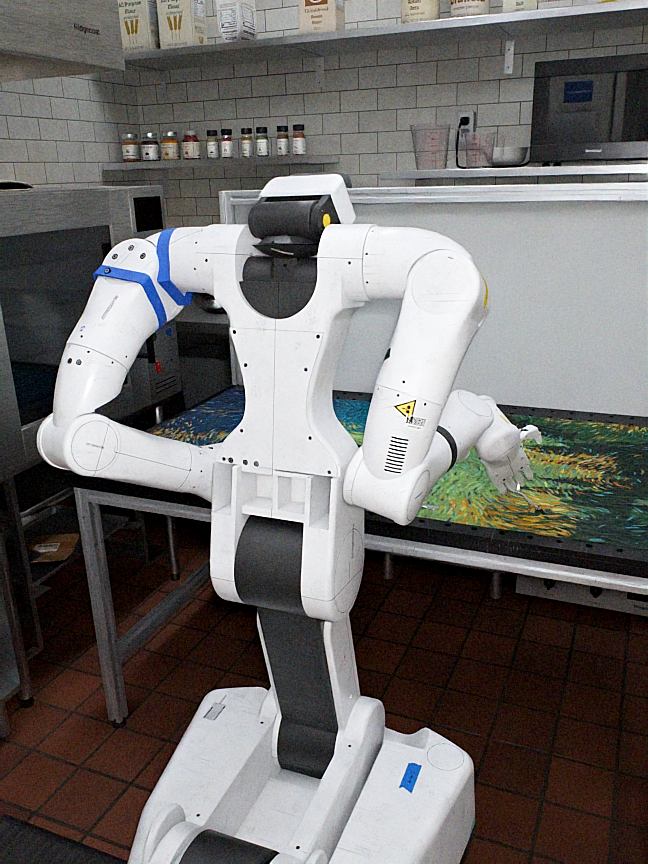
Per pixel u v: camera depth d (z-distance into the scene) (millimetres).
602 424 1950
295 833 1106
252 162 2738
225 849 1057
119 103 3073
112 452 1063
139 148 3036
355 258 972
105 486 1698
